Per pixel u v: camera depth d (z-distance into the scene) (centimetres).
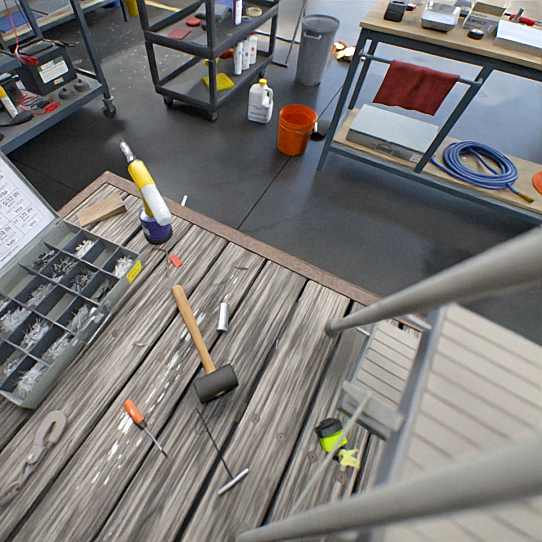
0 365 72.7
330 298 85.9
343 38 305.6
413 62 279.1
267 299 85.4
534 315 138.7
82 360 74.9
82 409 68.8
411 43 121.1
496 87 256.6
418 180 161.8
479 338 32.4
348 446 65.9
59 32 298.8
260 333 79.8
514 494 12.0
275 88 247.0
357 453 65.2
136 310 82.6
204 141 205.4
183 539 57.1
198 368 75.5
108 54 274.6
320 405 70.4
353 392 46.6
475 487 13.3
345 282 88.4
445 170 159.2
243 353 76.8
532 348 31.9
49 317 80.4
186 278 88.6
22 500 59.6
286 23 324.0
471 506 13.8
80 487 60.9
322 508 26.7
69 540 56.5
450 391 29.4
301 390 72.2
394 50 292.6
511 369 30.7
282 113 190.5
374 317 39.4
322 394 71.7
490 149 166.6
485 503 13.2
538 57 109.0
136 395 70.7
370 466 64.0
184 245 95.2
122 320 81.0
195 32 192.9
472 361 31.0
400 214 172.0
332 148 173.9
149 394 70.9
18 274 84.6
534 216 146.1
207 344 77.9
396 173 165.3
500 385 29.8
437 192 182.8
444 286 21.3
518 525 23.8
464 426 27.7
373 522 20.0
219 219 166.8
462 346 32.1
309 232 163.1
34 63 175.8
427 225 167.8
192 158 195.1
